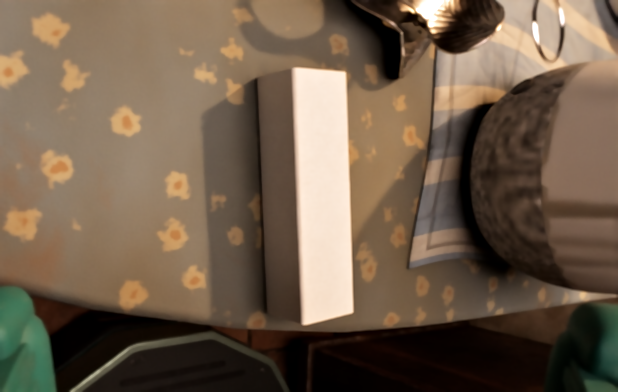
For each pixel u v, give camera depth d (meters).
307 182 0.212
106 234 0.194
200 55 0.212
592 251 0.246
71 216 0.186
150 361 0.848
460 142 0.305
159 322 0.952
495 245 0.297
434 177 0.293
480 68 0.314
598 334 0.087
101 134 0.191
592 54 0.397
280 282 0.224
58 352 0.906
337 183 0.221
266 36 0.229
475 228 0.317
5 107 0.172
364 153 0.265
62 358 0.879
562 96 0.257
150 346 0.848
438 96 0.293
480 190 0.288
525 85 0.283
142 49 0.198
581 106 0.247
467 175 0.304
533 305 0.362
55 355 0.900
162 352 0.859
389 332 1.352
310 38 0.243
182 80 0.208
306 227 0.213
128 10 0.194
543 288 0.368
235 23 0.220
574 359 0.091
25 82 0.175
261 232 0.232
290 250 0.217
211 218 0.218
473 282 0.320
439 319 0.304
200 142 0.214
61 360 0.866
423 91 0.288
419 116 0.287
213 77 0.216
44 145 0.180
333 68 0.251
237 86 0.222
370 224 0.269
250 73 0.226
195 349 0.893
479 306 0.325
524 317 1.433
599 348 0.086
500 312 0.340
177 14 0.205
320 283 0.218
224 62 0.218
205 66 0.213
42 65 0.178
